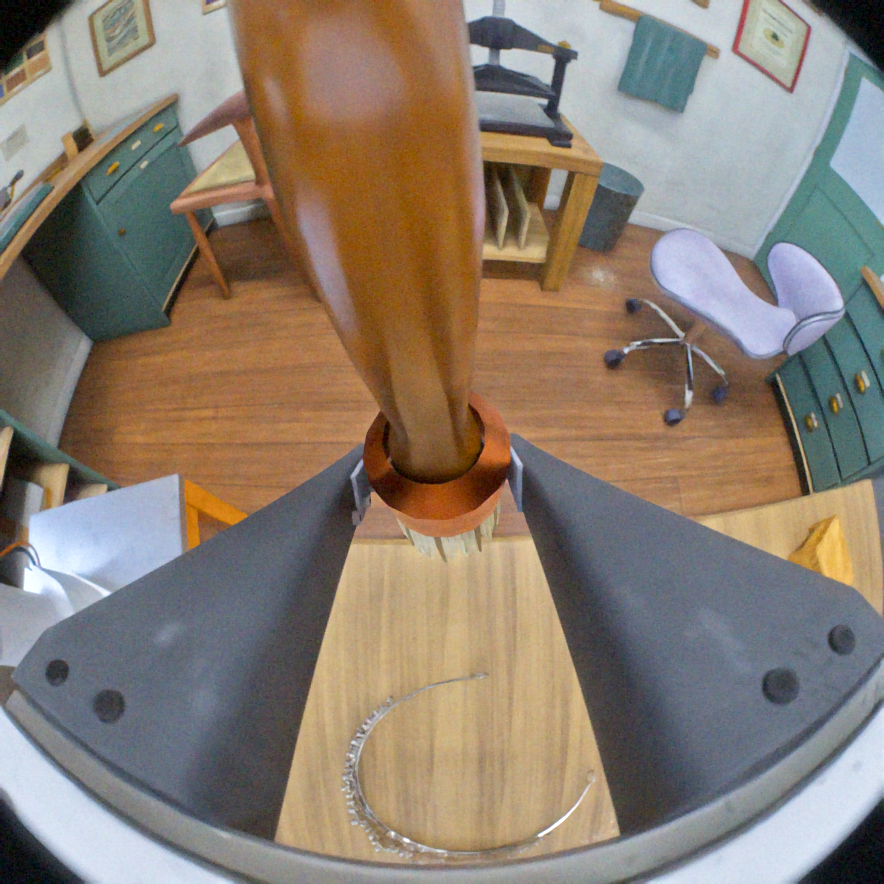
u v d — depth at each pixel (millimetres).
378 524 1066
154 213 1077
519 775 155
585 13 676
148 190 985
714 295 885
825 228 1011
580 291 1458
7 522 620
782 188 1188
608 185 1454
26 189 531
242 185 920
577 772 154
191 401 1209
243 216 1624
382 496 86
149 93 768
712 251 972
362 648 188
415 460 77
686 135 1141
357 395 1229
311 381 1247
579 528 54
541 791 149
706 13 424
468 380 60
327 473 86
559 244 1215
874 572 186
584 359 1315
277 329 1338
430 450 74
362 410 1208
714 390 1294
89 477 907
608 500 61
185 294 1435
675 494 1117
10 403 788
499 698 177
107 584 287
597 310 1419
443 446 74
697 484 1132
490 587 204
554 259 1283
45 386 1020
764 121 852
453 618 196
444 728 169
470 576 206
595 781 149
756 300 944
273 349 1300
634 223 1722
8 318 706
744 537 214
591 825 132
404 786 151
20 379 844
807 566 182
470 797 149
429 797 148
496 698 177
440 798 148
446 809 144
